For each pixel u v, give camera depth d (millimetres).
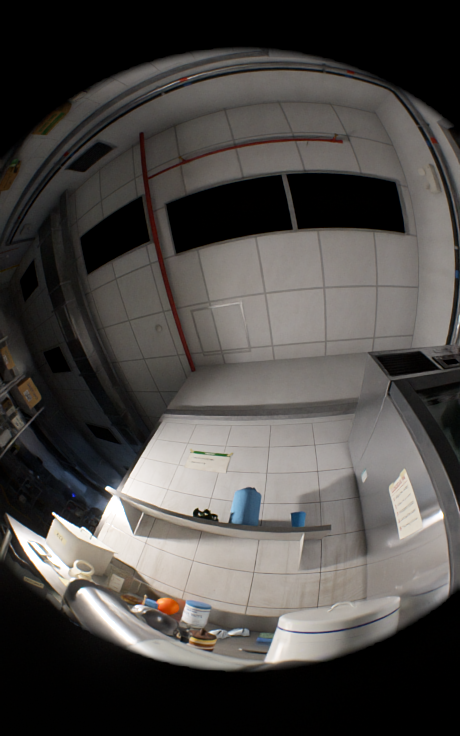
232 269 1771
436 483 226
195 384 2023
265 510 788
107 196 1383
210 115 798
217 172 1253
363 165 940
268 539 616
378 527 420
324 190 1182
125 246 1691
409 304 1576
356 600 206
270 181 1224
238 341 2159
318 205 1277
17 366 2482
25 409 1369
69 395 3633
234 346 2198
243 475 1010
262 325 2021
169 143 1032
